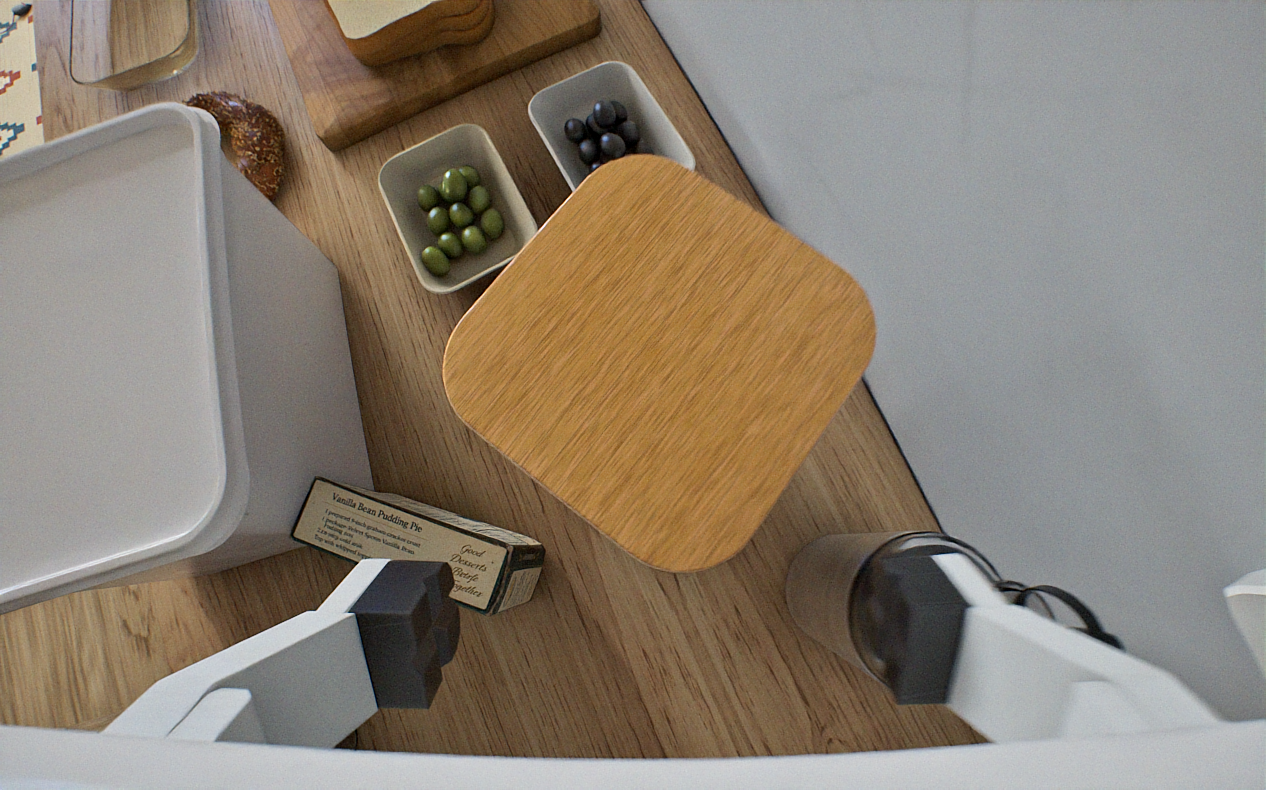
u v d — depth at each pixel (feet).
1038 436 0.764
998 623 0.244
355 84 1.356
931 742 1.055
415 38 1.314
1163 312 0.513
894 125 0.778
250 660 0.219
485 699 1.083
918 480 1.181
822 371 0.522
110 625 3.946
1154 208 0.479
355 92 1.350
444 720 1.073
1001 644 0.244
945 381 0.937
